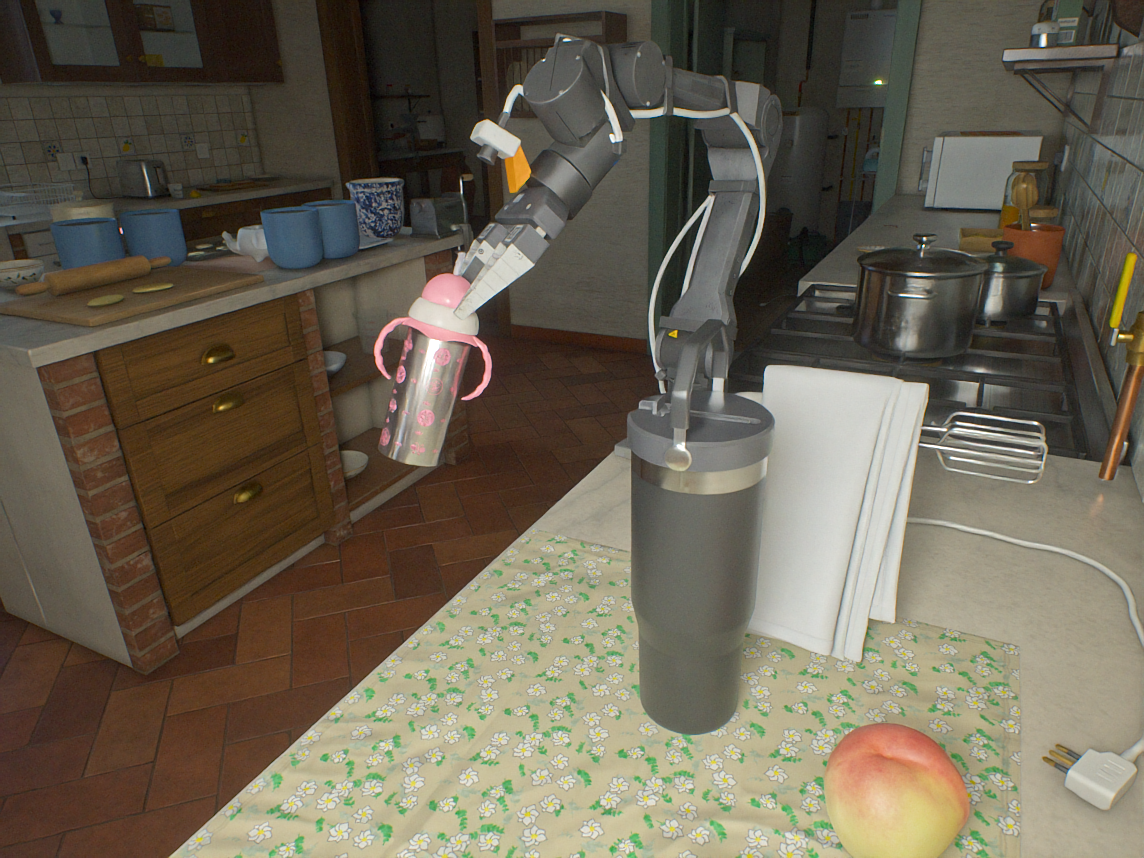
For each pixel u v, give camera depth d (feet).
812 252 20.903
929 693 2.007
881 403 2.079
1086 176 6.585
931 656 2.137
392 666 2.154
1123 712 1.932
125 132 14.234
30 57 11.787
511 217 2.347
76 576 6.497
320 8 14.807
